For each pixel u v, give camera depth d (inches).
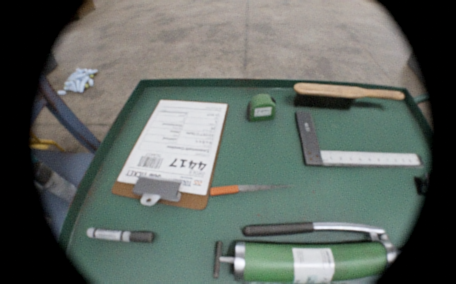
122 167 16.37
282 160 16.24
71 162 26.64
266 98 17.54
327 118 19.13
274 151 16.87
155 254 11.97
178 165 16.16
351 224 11.84
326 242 11.93
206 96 22.27
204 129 18.67
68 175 25.15
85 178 14.66
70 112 19.03
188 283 10.84
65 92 80.01
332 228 11.81
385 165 15.10
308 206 13.62
